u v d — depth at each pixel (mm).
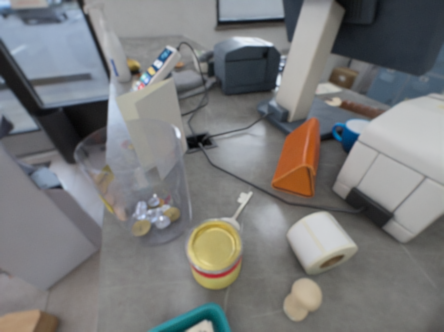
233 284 232
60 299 1012
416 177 223
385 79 1952
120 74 754
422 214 230
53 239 955
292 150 363
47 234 923
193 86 668
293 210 311
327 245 203
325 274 240
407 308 213
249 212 309
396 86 1884
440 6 260
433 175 209
